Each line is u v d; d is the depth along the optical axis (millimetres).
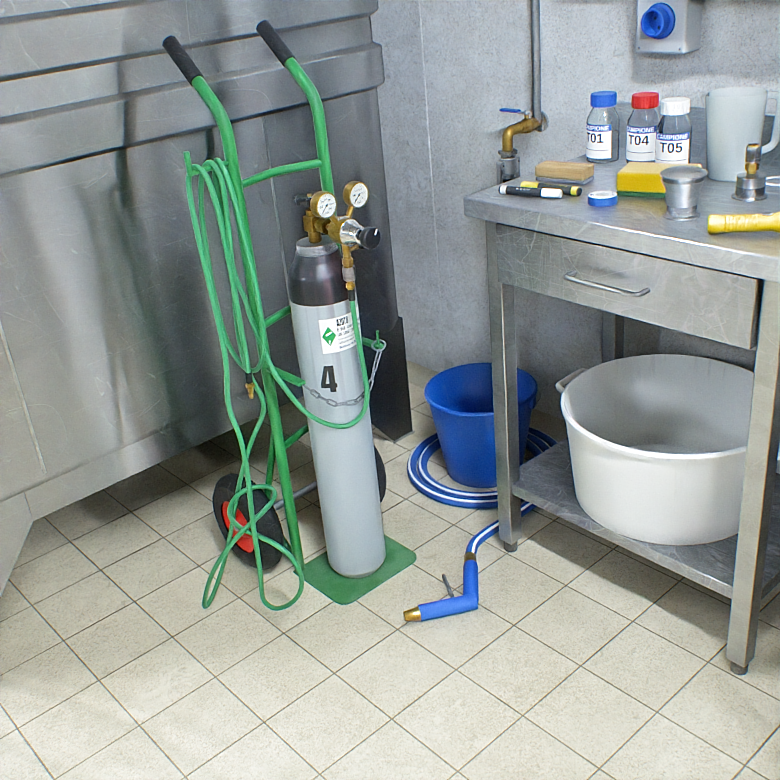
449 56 2498
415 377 3110
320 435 2009
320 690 1887
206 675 1955
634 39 2067
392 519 2403
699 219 1597
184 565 2306
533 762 1681
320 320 1873
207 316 2173
